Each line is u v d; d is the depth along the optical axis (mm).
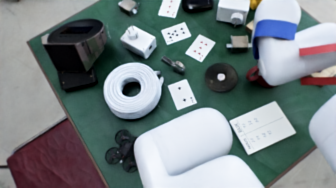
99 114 780
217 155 422
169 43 867
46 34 903
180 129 418
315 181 1315
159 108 773
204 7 895
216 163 363
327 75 753
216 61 825
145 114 746
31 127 1563
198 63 827
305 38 413
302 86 766
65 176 970
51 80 843
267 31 427
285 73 419
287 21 423
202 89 788
